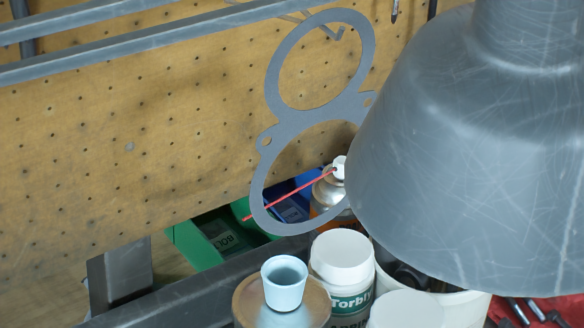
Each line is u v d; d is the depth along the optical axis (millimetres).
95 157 1082
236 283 1225
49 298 2197
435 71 664
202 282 1213
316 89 1184
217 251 2145
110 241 1147
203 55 1085
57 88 1021
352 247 1133
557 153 639
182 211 1176
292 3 641
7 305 2183
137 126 1089
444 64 664
